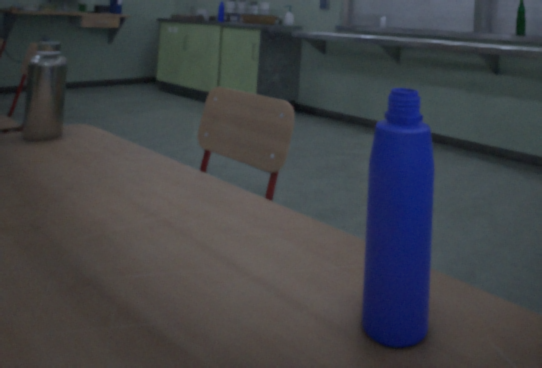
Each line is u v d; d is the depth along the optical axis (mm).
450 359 402
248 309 457
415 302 415
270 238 605
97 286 483
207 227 628
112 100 4743
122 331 417
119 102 4659
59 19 5244
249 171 2790
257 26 4294
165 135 3507
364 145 3495
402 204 415
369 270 427
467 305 481
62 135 1040
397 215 415
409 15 4117
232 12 5295
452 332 438
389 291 413
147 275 507
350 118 4241
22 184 746
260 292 486
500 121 3364
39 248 553
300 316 450
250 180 2639
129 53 5852
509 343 426
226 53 4622
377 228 423
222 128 1171
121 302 459
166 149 3153
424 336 423
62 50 5271
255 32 4356
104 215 649
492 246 1986
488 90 3436
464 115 3544
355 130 3956
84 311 442
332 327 436
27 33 5009
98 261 531
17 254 537
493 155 3374
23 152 908
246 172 2770
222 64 4653
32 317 430
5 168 815
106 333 414
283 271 528
